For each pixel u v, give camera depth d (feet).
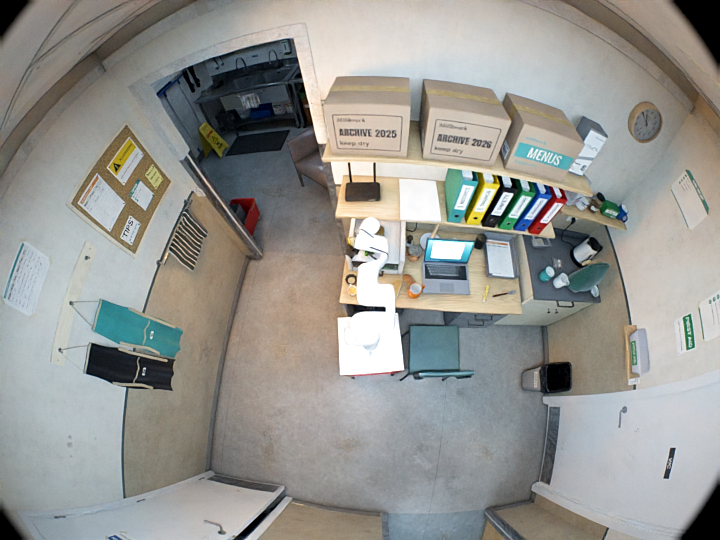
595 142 2.208
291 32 2.266
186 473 4.892
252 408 6.903
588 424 3.916
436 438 6.151
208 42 2.257
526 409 6.087
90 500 1.644
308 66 2.766
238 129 12.948
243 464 6.134
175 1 1.469
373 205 4.429
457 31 2.013
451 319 6.750
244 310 8.252
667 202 2.122
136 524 1.929
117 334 3.433
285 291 8.413
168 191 4.709
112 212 3.293
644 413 2.232
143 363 4.107
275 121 12.780
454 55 2.344
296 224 9.490
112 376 3.219
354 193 4.432
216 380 7.050
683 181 1.563
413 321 7.653
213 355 6.988
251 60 10.016
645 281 2.897
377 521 4.759
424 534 4.792
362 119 2.650
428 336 5.890
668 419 1.498
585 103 2.195
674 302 2.019
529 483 4.981
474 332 7.311
